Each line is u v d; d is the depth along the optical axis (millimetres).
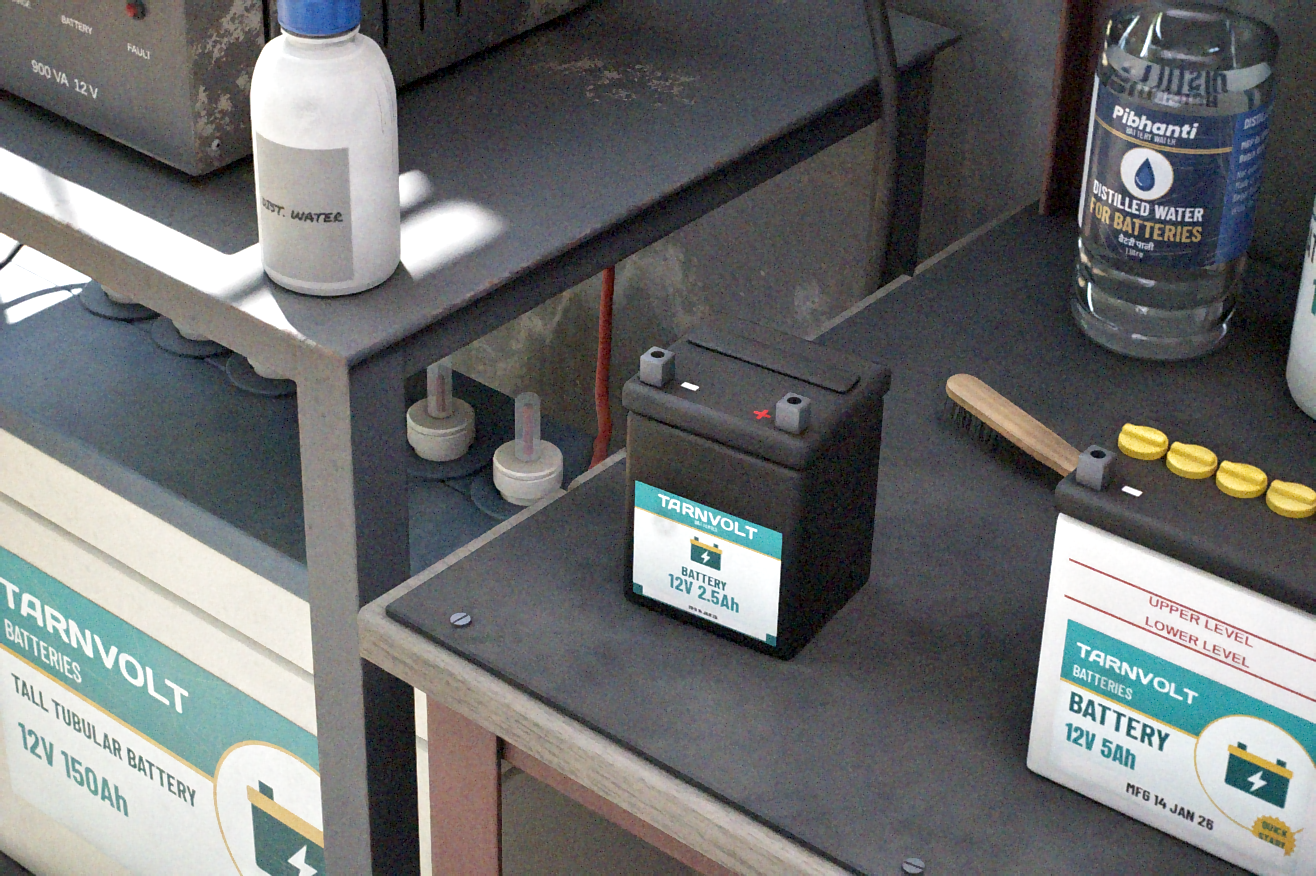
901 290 1259
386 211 1112
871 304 1247
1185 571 878
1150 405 1177
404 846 1258
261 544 1382
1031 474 1127
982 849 926
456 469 1439
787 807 942
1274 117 1301
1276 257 1333
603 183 1214
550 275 1189
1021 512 1103
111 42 1193
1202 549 868
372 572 1160
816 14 1381
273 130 1081
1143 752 922
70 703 1590
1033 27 1373
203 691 1483
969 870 916
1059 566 910
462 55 1300
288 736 1444
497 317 1170
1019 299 1254
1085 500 890
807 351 1013
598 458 1386
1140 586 892
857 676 1007
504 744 1052
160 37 1168
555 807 1390
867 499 1027
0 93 1281
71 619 1548
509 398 1507
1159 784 923
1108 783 938
